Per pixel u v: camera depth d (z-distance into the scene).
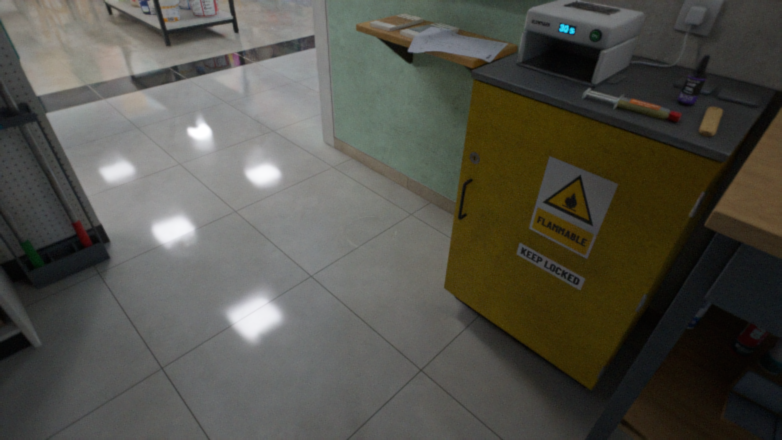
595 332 1.193
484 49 1.442
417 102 1.955
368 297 1.673
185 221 2.003
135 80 3.333
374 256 1.856
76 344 1.468
